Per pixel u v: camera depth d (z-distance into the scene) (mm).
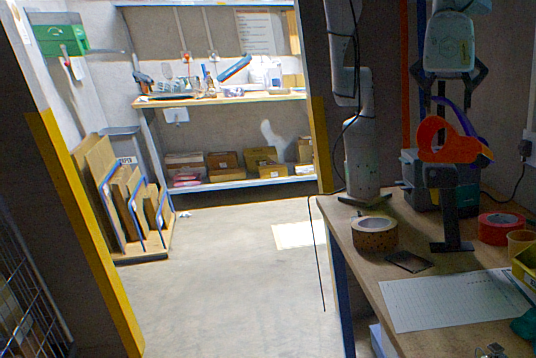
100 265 2159
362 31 2041
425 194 1351
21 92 1778
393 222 1176
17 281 2084
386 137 2295
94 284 2193
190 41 4234
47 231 2028
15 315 1941
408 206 1436
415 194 1347
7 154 1855
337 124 2194
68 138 3276
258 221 4094
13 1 2845
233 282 3144
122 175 3549
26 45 2905
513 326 849
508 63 1355
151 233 3723
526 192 1403
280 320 2740
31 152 1876
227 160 4573
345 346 1795
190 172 4353
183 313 2817
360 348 2498
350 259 1132
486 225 1166
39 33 3052
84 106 3774
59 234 2048
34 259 2064
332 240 1570
